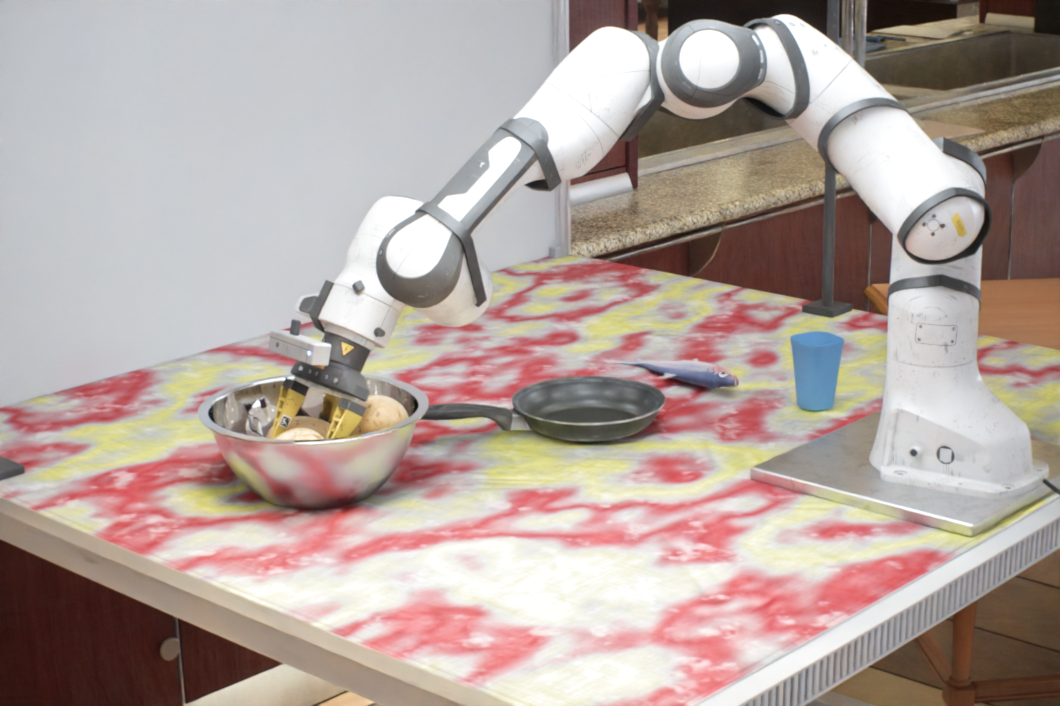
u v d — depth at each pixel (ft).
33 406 9.127
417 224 7.388
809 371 8.810
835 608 6.796
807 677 6.414
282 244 10.236
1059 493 7.650
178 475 8.199
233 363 9.760
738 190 13.831
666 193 13.759
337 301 7.694
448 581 7.090
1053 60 21.562
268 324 10.264
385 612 6.831
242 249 10.041
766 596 6.911
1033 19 22.649
